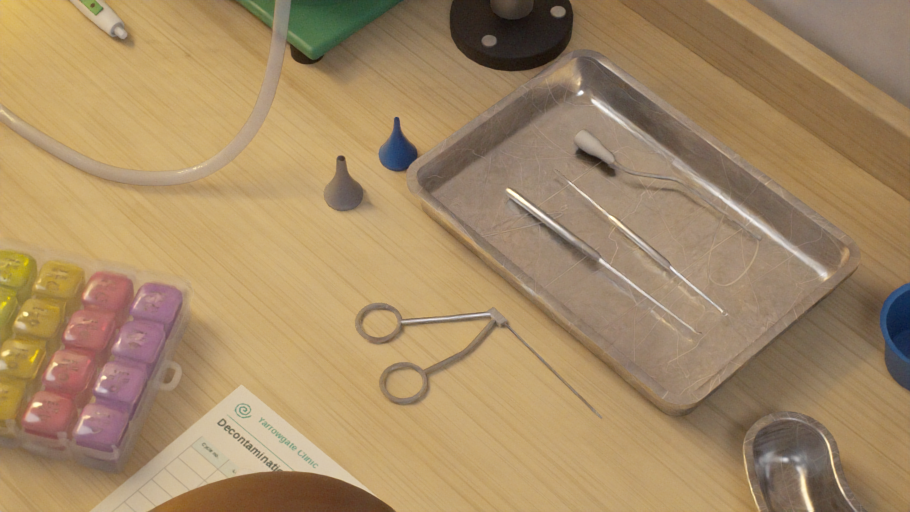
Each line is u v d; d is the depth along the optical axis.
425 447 1.033
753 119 1.181
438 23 1.232
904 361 1.031
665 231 1.124
